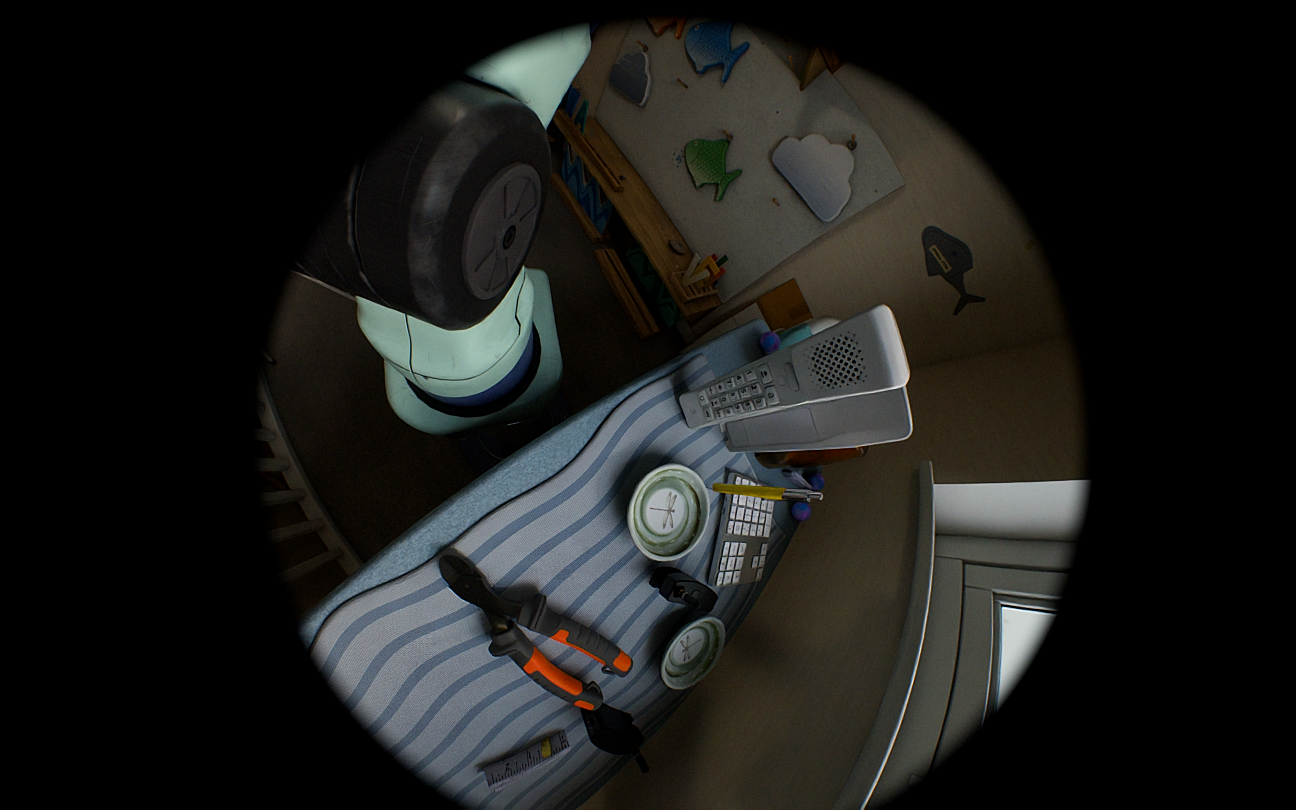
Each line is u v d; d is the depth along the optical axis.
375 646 0.081
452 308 0.076
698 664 0.224
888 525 0.325
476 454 0.738
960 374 0.469
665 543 0.219
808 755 0.135
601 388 1.100
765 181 0.615
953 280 0.429
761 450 0.240
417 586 0.109
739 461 0.307
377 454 0.553
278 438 0.303
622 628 0.194
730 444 0.297
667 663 0.202
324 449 0.430
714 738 0.194
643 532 0.208
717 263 0.918
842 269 0.666
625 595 0.201
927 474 0.313
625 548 0.207
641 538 0.201
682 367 0.267
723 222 0.821
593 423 0.204
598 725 0.134
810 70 0.263
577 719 0.151
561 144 0.968
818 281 0.753
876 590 0.255
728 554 0.268
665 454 0.243
